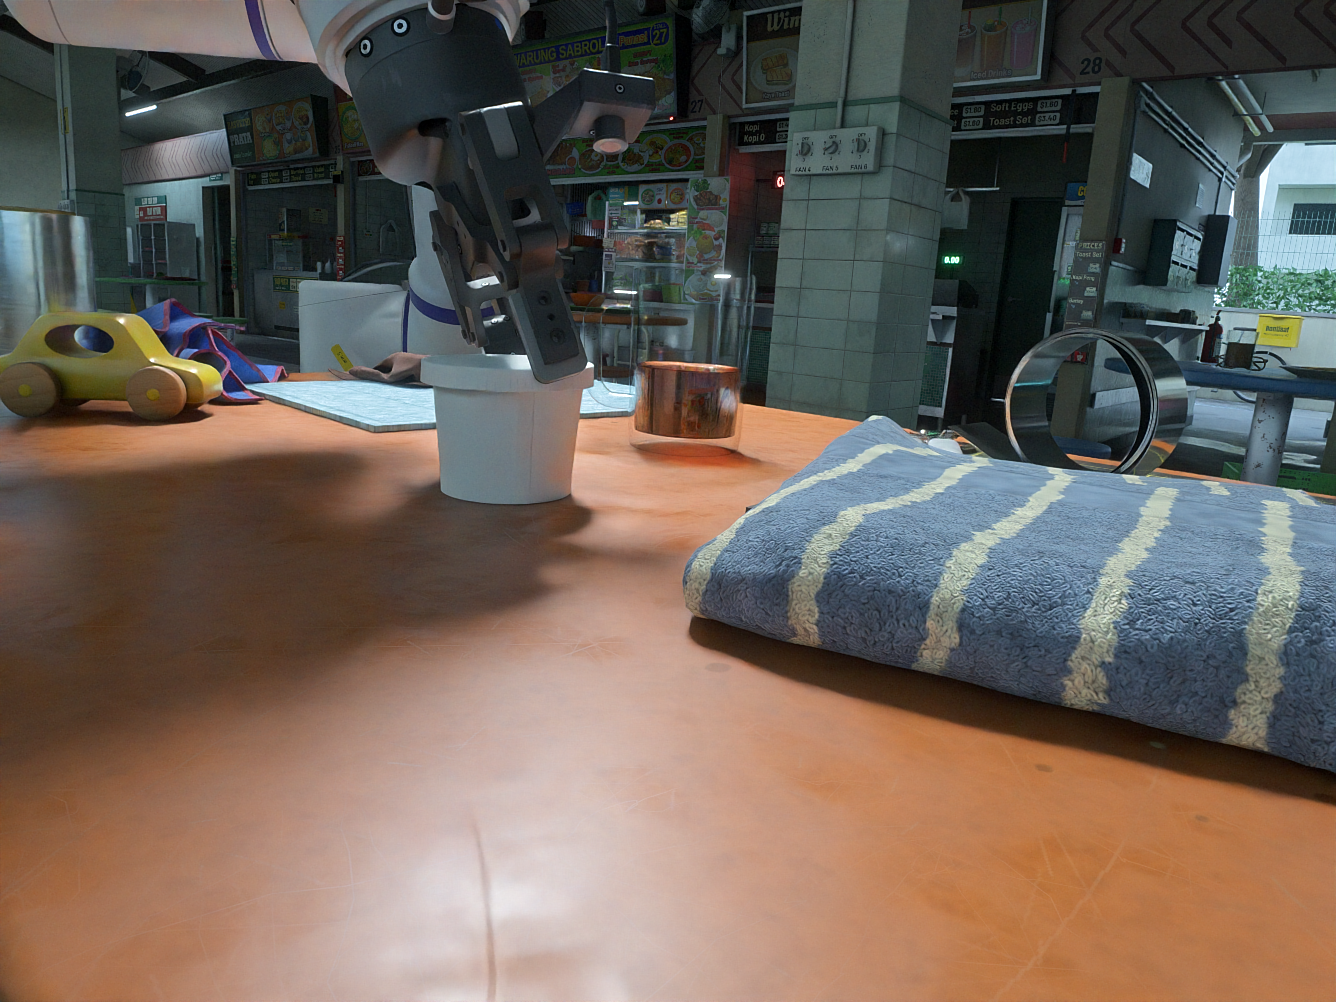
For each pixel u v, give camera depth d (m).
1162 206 5.883
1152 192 5.621
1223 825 0.165
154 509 0.337
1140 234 5.581
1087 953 0.129
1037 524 0.262
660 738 0.186
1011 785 0.175
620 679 0.214
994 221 8.964
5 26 10.966
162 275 7.596
